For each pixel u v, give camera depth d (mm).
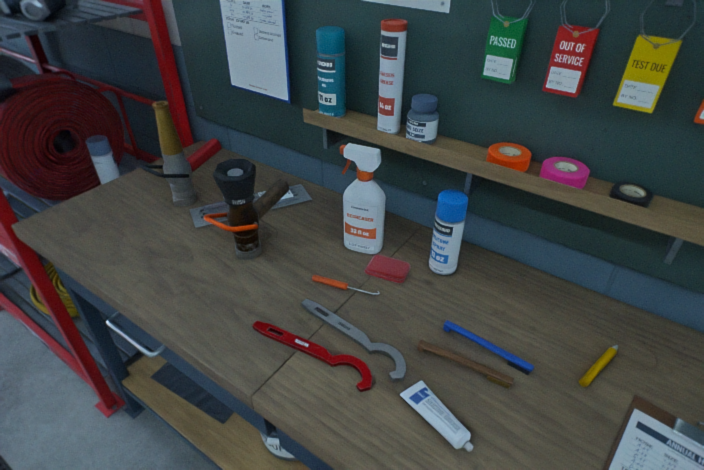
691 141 772
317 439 750
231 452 1440
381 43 939
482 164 907
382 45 937
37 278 1358
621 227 912
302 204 1308
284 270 1081
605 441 751
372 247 1114
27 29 1166
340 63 1040
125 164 1819
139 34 1553
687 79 733
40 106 1415
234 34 1220
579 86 793
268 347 899
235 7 1173
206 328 937
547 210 986
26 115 1391
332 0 1034
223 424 1515
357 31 1037
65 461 1613
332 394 817
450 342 913
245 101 1377
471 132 998
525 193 996
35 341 2037
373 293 1009
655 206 814
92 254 1123
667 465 715
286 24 1143
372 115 1130
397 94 989
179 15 1356
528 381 842
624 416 787
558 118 878
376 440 749
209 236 1184
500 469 713
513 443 747
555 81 812
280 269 1084
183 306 985
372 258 1100
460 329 913
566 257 1040
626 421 776
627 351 898
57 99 1446
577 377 849
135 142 1949
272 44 1161
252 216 1051
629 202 800
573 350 899
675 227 758
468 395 817
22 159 1425
